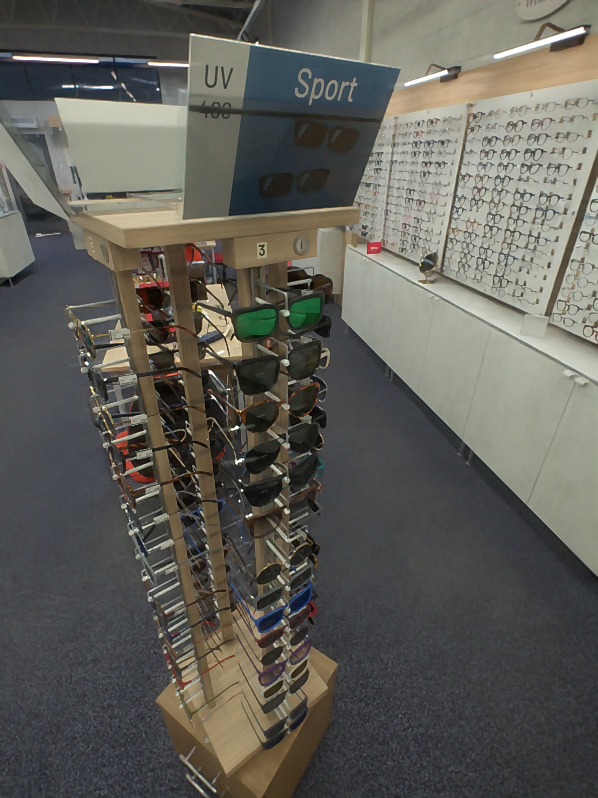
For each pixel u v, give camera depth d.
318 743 1.421
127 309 0.563
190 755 1.163
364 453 2.819
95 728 1.464
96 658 1.668
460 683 1.592
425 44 3.094
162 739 1.437
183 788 1.326
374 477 2.609
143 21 9.174
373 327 3.837
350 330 4.796
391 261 3.602
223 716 1.134
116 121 0.667
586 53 1.896
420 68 3.191
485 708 1.521
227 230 0.454
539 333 2.094
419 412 3.270
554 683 1.593
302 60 0.342
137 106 0.684
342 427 3.087
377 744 1.427
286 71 0.341
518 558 2.088
